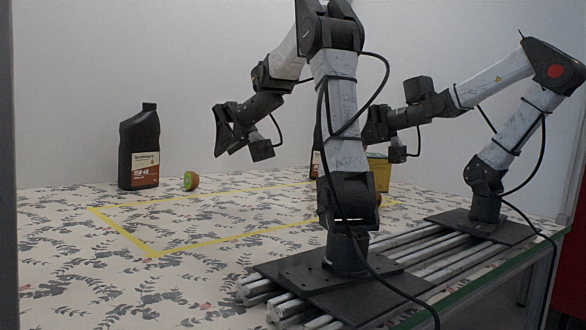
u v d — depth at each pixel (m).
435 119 1.479
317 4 0.683
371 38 1.654
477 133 1.376
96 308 0.548
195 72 1.321
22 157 1.040
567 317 2.019
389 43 1.597
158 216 0.937
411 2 1.521
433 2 1.460
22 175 1.048
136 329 0.511
